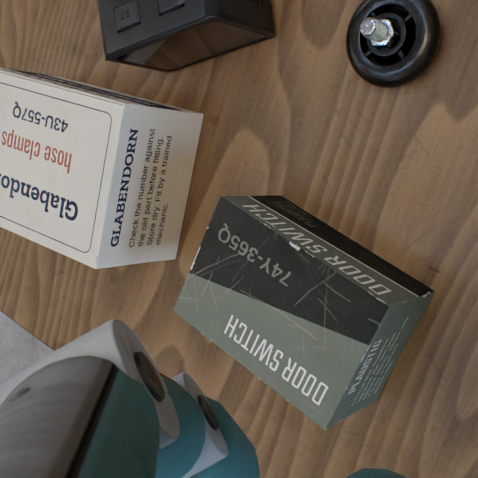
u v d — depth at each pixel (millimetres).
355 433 346
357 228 339
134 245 369
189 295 332
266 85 362
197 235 391
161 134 361
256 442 378
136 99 380
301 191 354
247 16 332
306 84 349
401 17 310
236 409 384
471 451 315
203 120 385
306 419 360
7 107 380
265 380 312
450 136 312
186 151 381
